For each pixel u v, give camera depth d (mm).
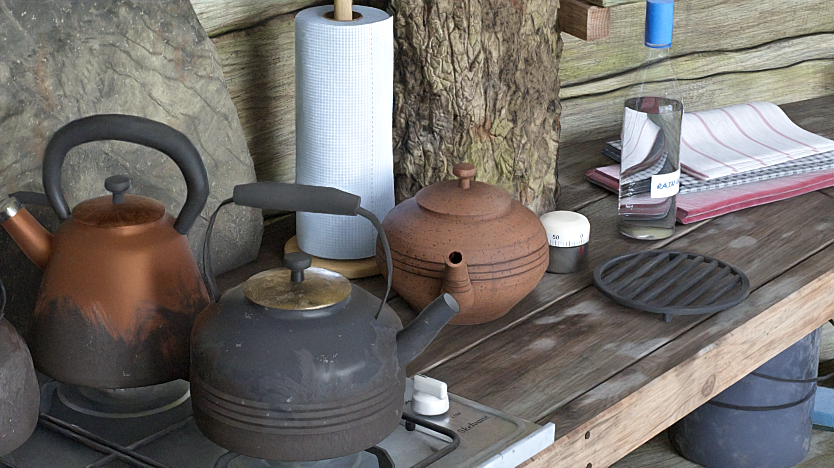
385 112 2243
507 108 2364
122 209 1867
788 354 2752
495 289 2104
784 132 2668
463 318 2145
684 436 2845
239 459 1811
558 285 2272
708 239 2418
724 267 2295
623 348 2112
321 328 1712
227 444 1733
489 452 1837
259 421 1707
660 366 2070
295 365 1689
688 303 2193
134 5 2100
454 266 2020
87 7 2046
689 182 2498
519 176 2400
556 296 2241
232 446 1730
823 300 2327
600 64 2746
